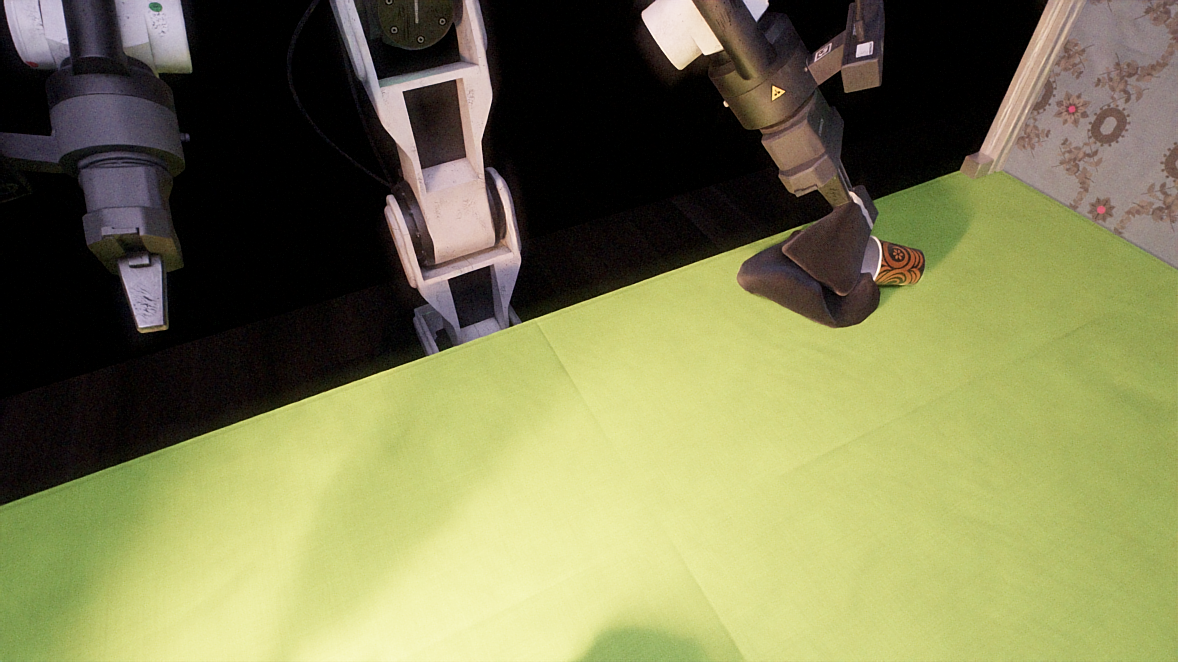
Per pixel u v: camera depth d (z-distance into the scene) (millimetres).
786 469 586
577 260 1945
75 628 499
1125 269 771
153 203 485
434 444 615
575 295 1834
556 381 668
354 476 592
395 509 567
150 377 1651
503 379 671
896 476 578
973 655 469
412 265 1006
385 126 826
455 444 615
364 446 616
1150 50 719
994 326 708
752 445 605
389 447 614
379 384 671
